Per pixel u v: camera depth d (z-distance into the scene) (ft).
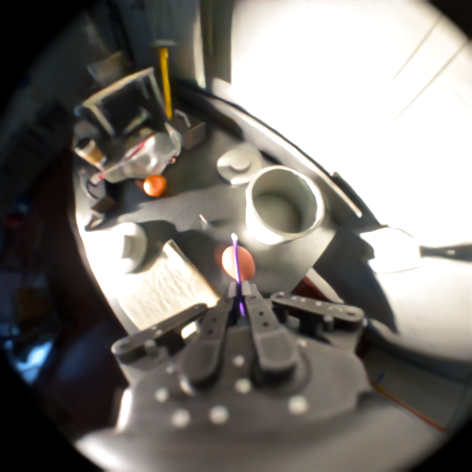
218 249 0.931
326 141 0.816
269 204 1.082
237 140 1.274
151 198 0.946
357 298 1.964
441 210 0.436
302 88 0.625
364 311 2.046
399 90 0.288
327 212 1.170
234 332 0.171
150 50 0.928
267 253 0.980
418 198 0.538
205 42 0.530
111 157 0.984
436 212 0.470
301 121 0.832
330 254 1.799
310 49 0.390
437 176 0.379
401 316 1.221
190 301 0.772
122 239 0.726
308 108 0.716
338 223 1.146
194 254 0.891
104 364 1.708
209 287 0.824
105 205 0.786
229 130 1.311
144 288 0.733
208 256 0.904
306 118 0.786
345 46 0.284
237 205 1.052
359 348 3.100
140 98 1.388
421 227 0.603
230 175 1.072
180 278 0.807
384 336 1.969
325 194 1.046
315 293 3.564
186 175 1.059
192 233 0.930
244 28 0.413
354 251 1.359
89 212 0.786
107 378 1.547
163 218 0.921
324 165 0.979
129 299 0.682
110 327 2.207
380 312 1.615
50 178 2.667
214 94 1.151
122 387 1.604
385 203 0.761
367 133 0.571
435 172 0.379
